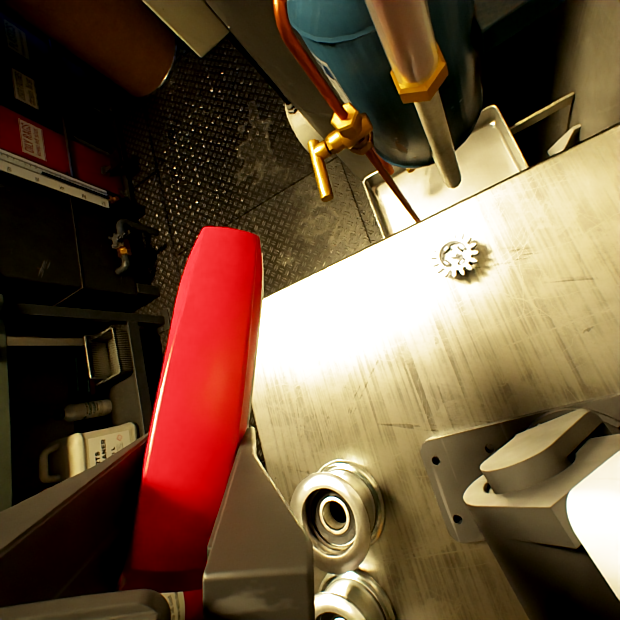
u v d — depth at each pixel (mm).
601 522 115
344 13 249
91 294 1519
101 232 1618
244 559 72
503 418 273
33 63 1775
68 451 1263
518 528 139
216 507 118
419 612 284
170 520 114
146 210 1894
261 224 1543
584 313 259
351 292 340
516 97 1019
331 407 336
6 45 1694
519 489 153
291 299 369
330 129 770
